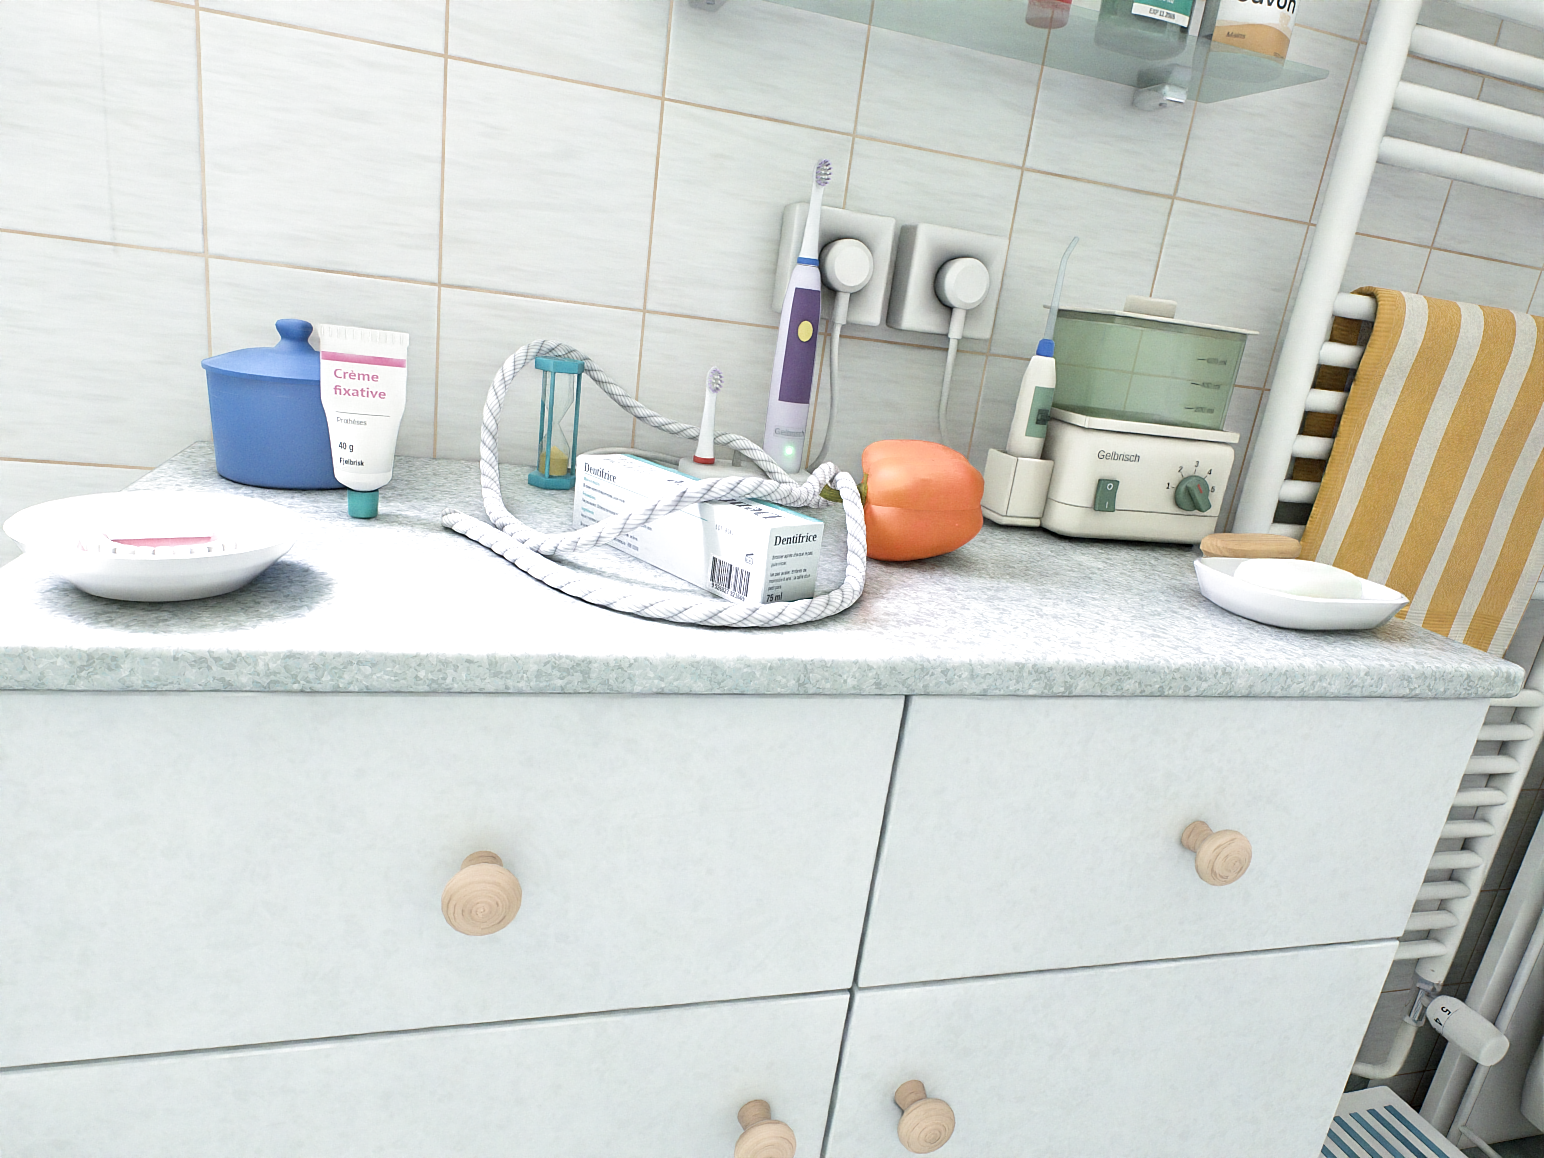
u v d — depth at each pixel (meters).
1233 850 0.517
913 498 0.585
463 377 0.730
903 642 0.465
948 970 0.528
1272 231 0.881
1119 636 0.521
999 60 0.765
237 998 0.418
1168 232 0.853
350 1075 0.445
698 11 0.696
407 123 0.668
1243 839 0.520
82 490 0.684
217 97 0.634
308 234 0.673
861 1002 0.518
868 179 0.767
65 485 0.680
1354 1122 1.126
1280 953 0.602
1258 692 0.514
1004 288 0.827
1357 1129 1.116
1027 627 0.515
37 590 0.387
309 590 0.427
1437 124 0.894
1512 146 0.924
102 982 0.399
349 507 0.547
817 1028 0.515
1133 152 0.821
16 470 0.669
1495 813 1.123
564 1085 0.481
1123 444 0.725
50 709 0.360
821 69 0.731
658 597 0.447
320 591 0.428
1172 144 0.828
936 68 0.754
